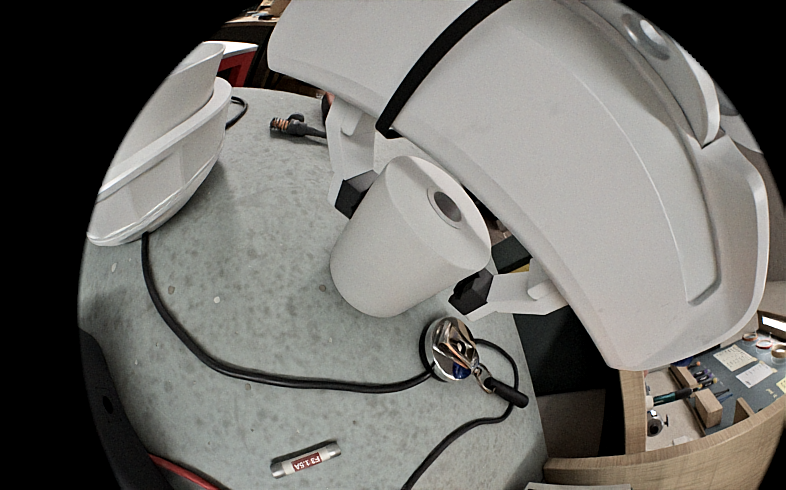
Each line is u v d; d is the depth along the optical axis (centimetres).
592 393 77.0
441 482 9.8
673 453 8.5
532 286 6.8
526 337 104.0
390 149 16.0
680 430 26.0
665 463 8.5
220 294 5.5
